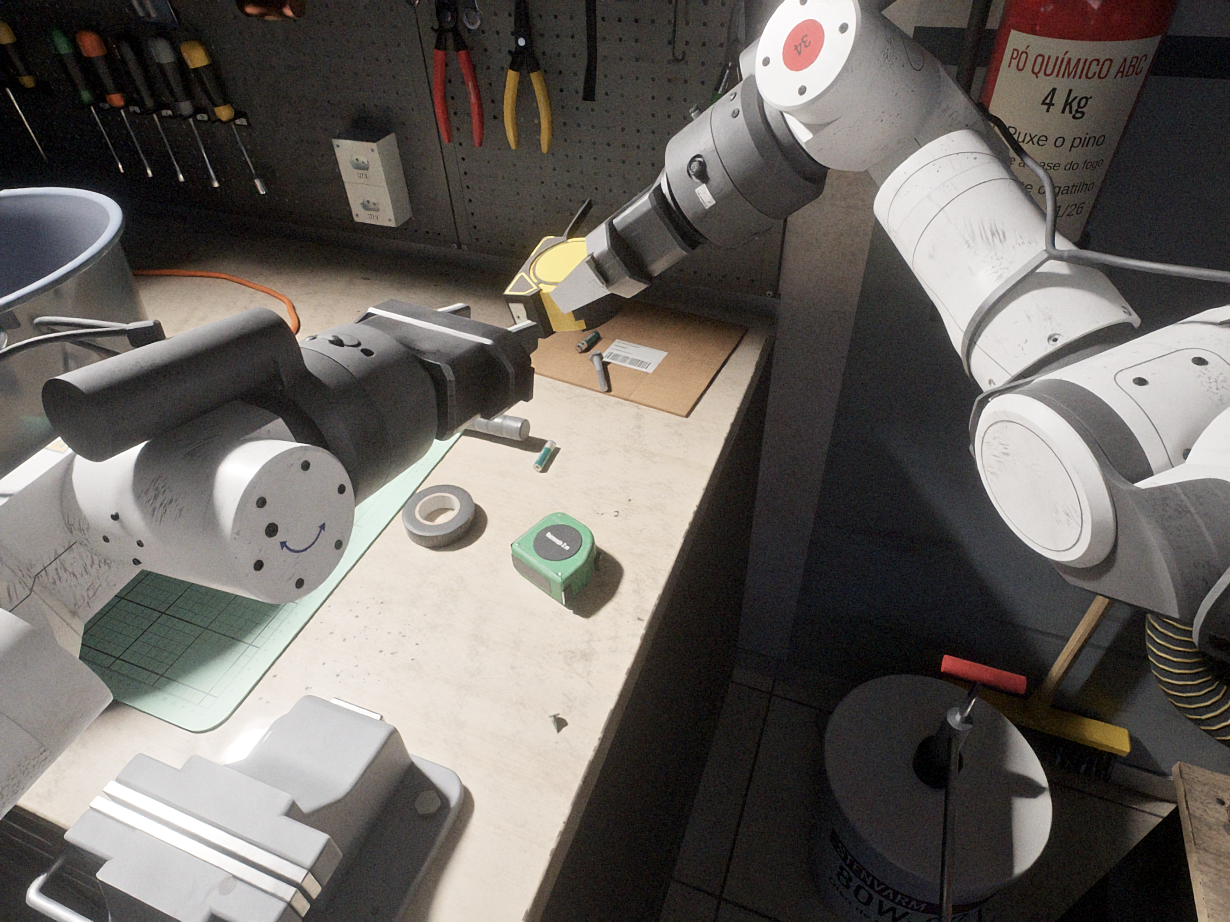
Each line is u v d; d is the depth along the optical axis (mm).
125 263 689
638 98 899
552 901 542
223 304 1110
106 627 672
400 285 1134
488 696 609
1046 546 320
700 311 1045
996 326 356
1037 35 632
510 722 591
